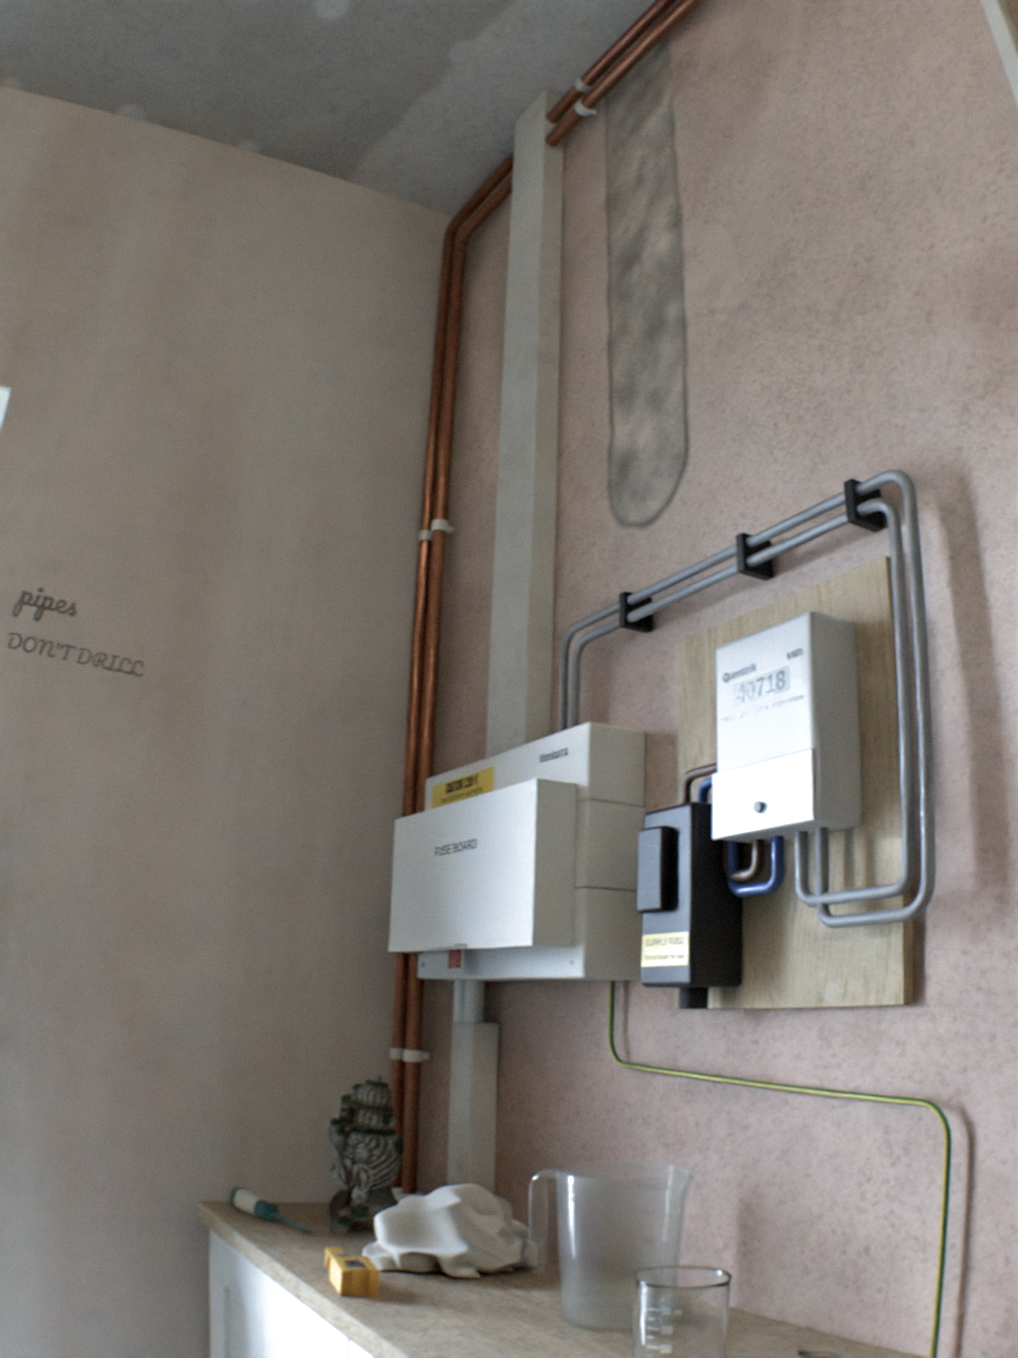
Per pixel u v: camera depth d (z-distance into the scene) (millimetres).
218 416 1709
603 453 1417
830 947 921
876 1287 799
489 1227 1097
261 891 1578
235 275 1779
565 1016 1274
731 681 1012
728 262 1240
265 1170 1474
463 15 1540
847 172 1072
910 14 1003
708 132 1318
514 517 1515
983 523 866
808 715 916
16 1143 1306
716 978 991
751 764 963
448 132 1812
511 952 1256
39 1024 1367
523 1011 1355
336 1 1504
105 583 1559
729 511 1171
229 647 1638
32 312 1579
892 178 1010
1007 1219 711
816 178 1116
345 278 1890
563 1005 1282
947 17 953
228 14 1516
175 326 1703
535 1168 1267
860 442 1010
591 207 1563
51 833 1440
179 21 1521
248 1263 1168
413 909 1380
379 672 1756
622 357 1415
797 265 1127
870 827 908
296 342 1812
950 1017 808
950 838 846
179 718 1574
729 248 1242
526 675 1413
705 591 1186
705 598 1184
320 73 1662
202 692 1601
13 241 1582
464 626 1684
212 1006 1499
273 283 1814
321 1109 1541
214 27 1542
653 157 1430
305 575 1728
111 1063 1405
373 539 1804
